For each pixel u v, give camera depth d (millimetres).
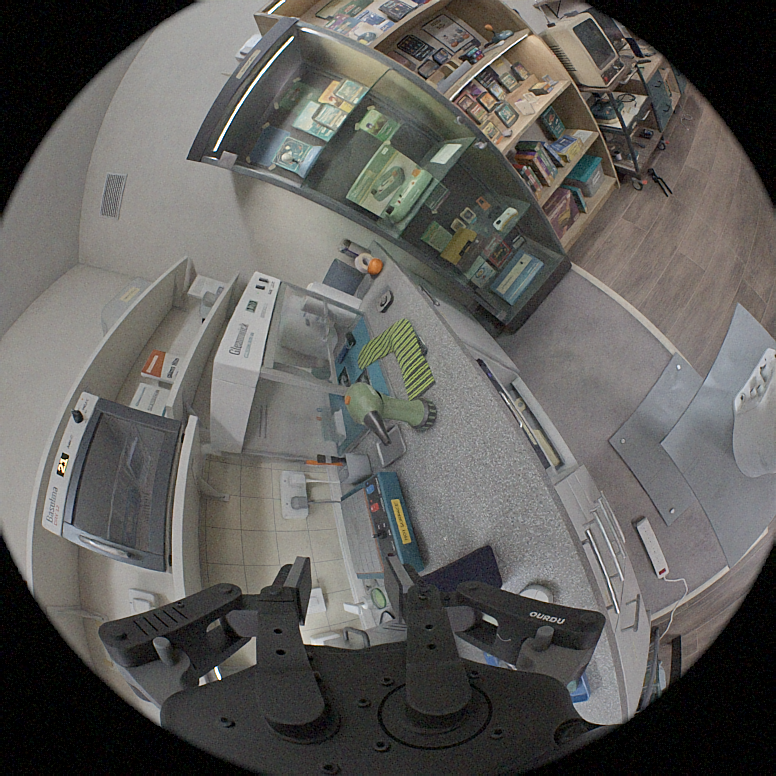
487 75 413
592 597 140
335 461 581
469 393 426
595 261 854
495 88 445
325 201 562
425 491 450
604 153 517
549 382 1019
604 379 785
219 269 891
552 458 763
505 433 348
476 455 381
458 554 341
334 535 608
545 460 530
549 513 250
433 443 468
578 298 938
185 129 345
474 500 357
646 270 609
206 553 357
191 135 383
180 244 715
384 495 460
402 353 604
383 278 825
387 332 706
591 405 817
